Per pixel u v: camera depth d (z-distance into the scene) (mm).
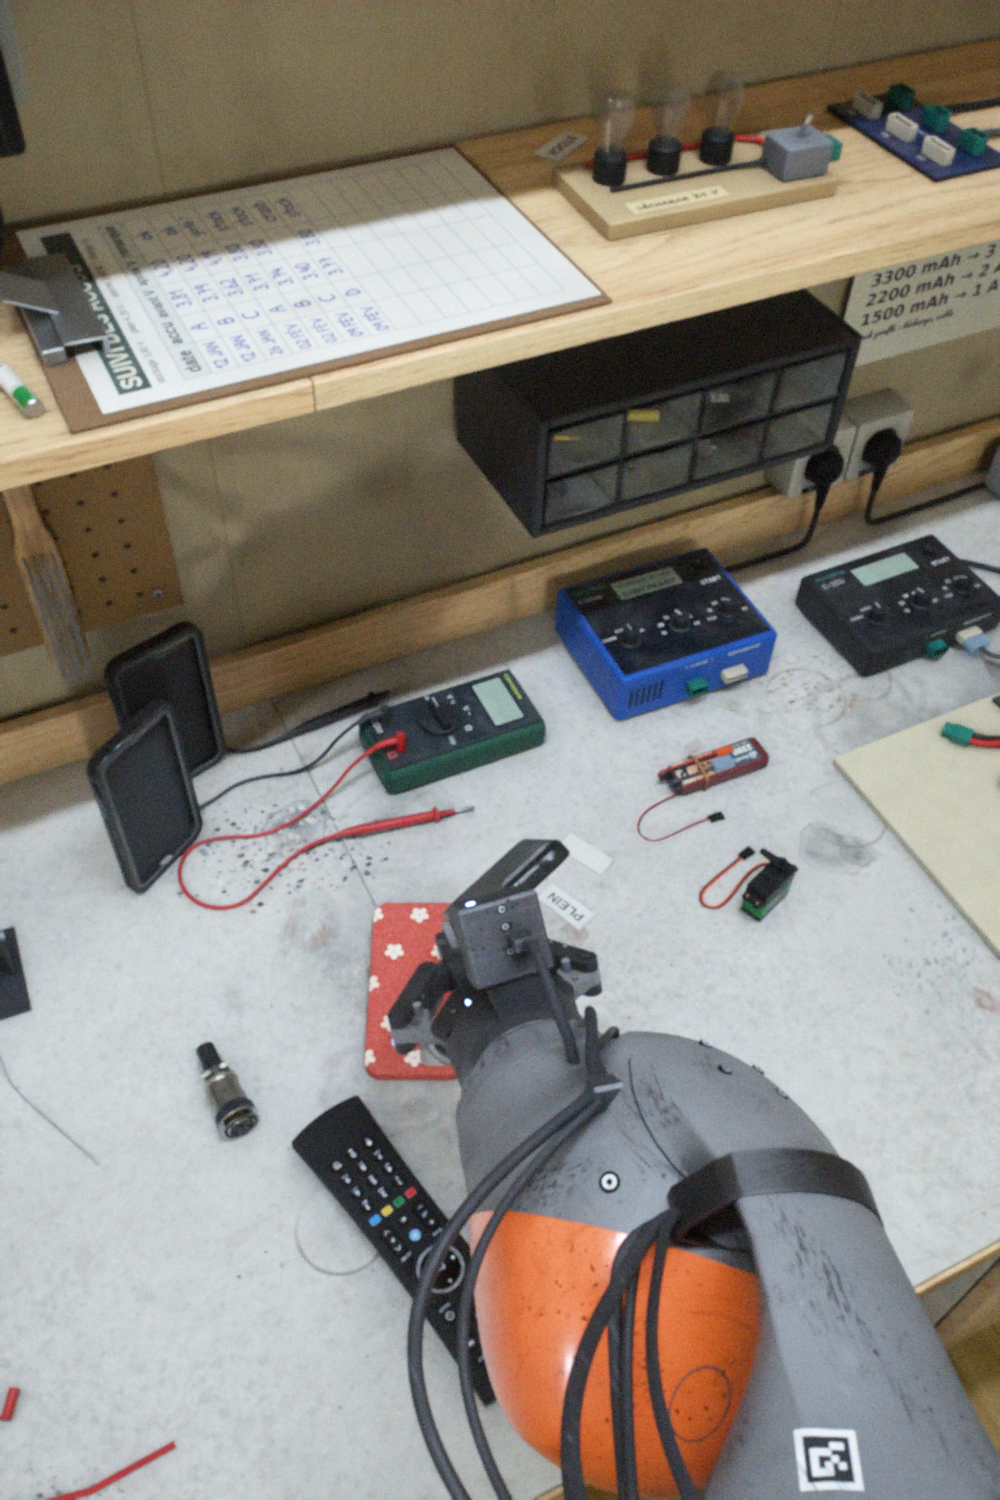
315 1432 773
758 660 1177
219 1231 851
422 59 841
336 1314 818
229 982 975
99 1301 820
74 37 741
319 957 991
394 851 1060
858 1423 381
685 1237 466
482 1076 600
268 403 680
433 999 754
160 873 1034
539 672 1200
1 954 946
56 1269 833
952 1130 909
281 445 1008
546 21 860
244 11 771
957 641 1228
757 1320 477
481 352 719
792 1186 448
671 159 817
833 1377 393
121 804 961
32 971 978
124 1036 944
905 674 1209
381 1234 829
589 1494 1500
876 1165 891
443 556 1175
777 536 1339
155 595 1011
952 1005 976
